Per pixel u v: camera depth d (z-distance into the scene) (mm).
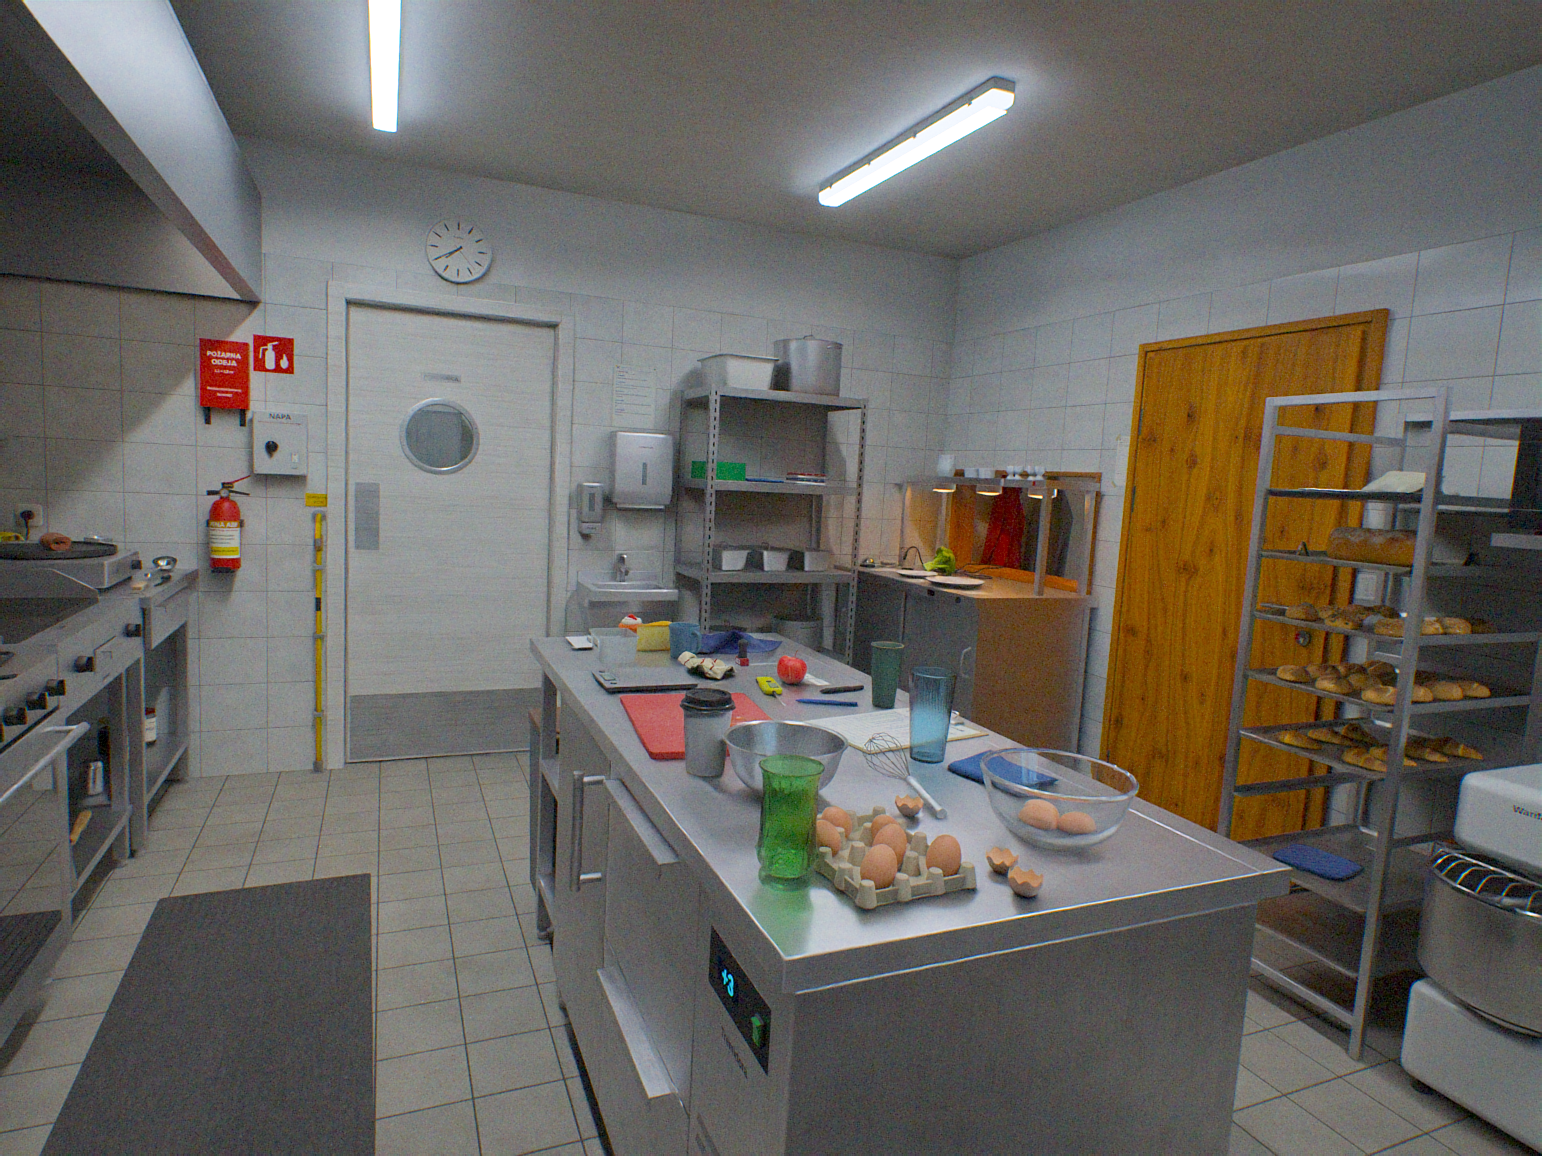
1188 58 2530
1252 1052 2280
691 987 1249
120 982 2311
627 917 1576
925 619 4103
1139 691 3685
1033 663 3839
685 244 4320
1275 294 3169
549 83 2927
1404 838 2272
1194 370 3447
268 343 3681
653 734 1652
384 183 3785
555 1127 1892
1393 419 2795
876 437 4849
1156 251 3670
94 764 3013
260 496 3738
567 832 2091
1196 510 3433
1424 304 2714
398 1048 2117
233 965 2410
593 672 2116
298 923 2642
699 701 1461
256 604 3780
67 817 2214
